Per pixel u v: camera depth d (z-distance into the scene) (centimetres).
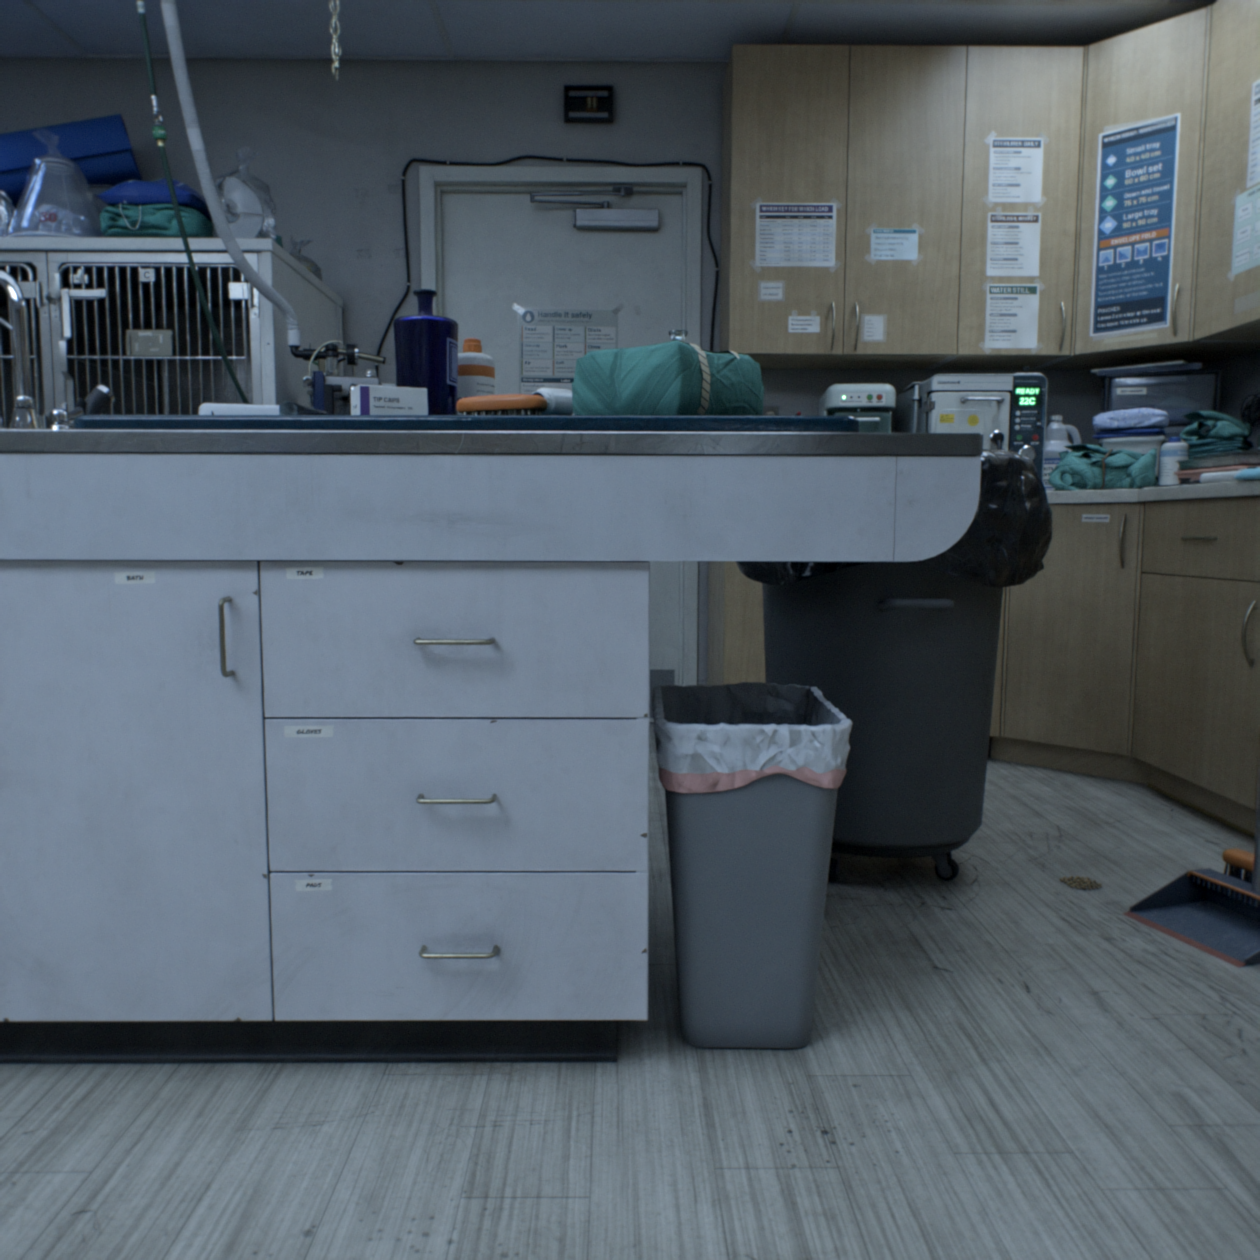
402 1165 125.7
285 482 136.1
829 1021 162.8
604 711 140.7
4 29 358.0
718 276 388.0
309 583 138.6
